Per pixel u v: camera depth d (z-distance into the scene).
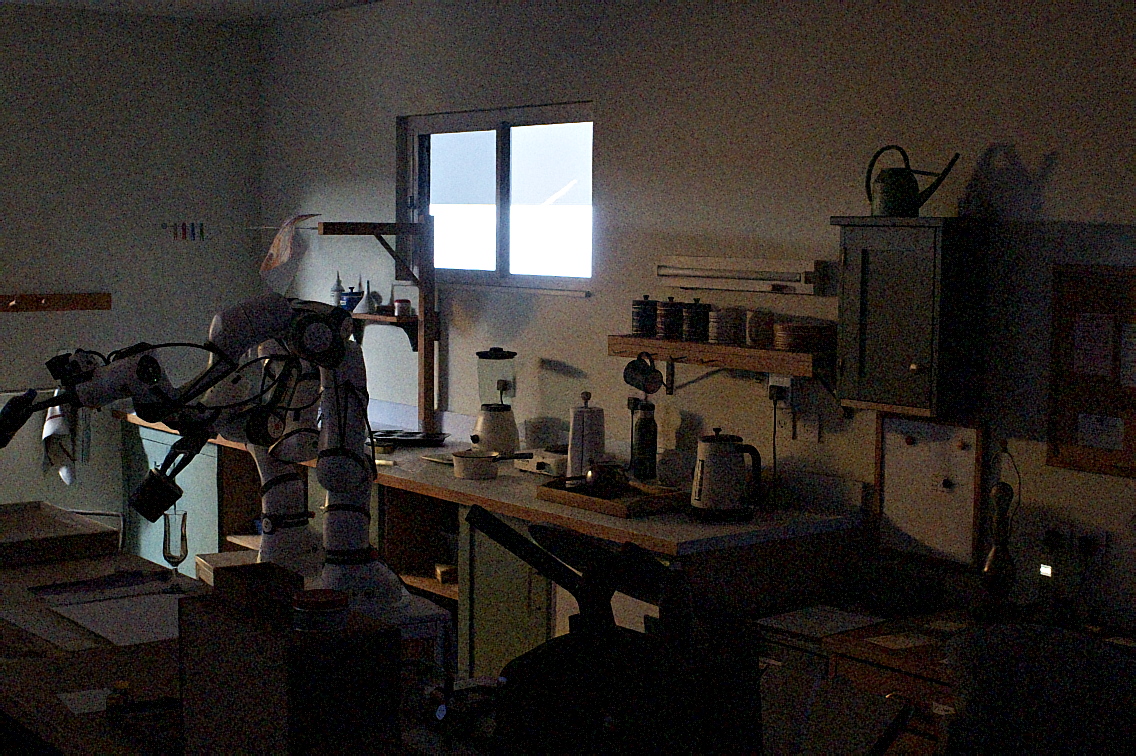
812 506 4.659
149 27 6.818
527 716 1.815
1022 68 4.065
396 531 5.319
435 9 6.075
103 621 3.363
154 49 6.840
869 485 4.531
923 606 4.226
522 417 5.775
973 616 4.007
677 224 5.094
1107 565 3.944
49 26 6.552
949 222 4.035
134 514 6.841
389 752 2.131
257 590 2.303
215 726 2.311
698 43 4.979
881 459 4.468
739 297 4.896
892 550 4.449
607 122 5.333
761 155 4.794
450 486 4.945
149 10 6.673
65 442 6.606
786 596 4.375
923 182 4.330
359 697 2.195
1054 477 4.052
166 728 2.564
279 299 3.796
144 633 3.267
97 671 2.934
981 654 3.265
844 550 4.505
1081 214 3.954
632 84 5.227
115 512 6.115
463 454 5.187
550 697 1.833
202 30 6.968
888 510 4.461
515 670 1.800
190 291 7.033
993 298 4.171
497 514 4.777
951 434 4.279
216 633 2.292
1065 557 4.038
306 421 4.323
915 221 4.090
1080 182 3.951
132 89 6.795
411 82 6.225
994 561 4.001
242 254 7.173
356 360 3.867
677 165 5.080
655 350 4.905
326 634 2.190
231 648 2.258
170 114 6.909
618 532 4.288
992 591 4.011
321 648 2.152
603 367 5.411
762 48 4.768
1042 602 3.953
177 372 7.026
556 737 1.843
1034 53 4.035
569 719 1.853
